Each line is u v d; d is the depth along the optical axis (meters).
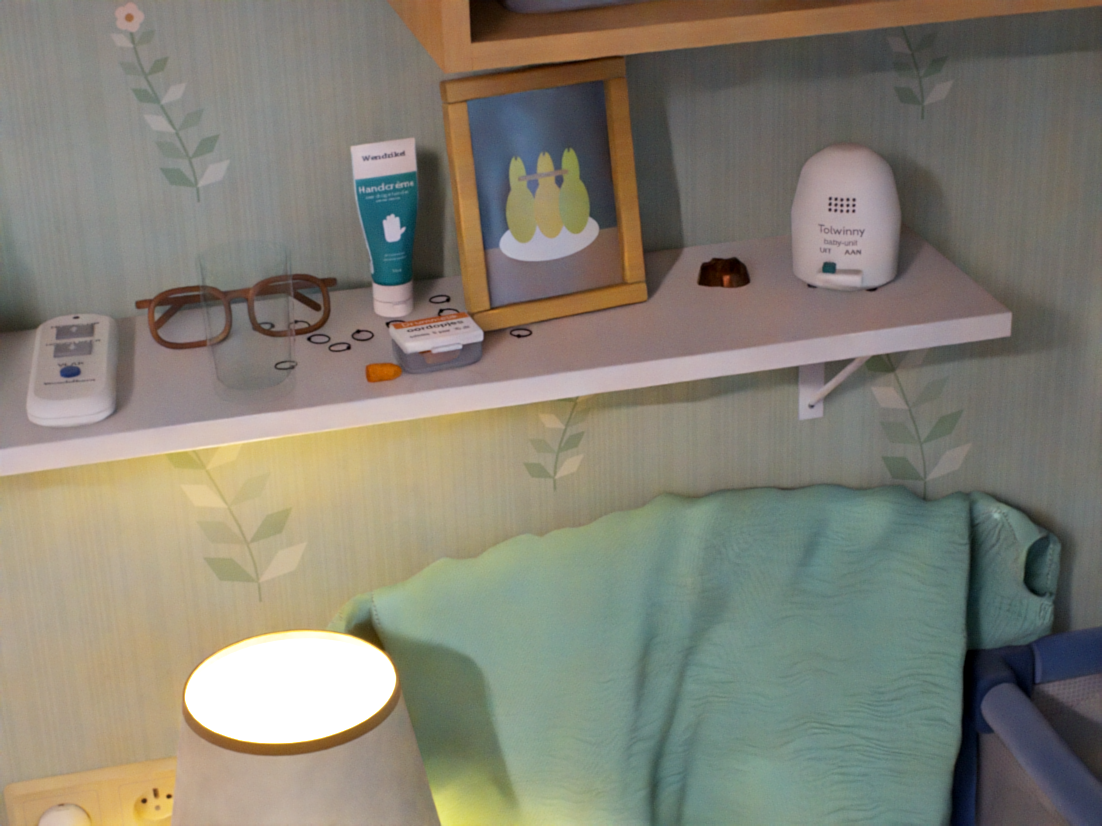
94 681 1.647
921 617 1.718
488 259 1.485
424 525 1.664
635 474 1.693
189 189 1.513
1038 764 1.672
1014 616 1.778
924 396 1.731
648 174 1.595
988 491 1.783
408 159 1.494
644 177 1.596
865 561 1.701
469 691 1.652
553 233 1.499
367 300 1.551
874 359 1.706
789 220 1.639
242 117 1.502
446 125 1.454
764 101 1.595
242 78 1.491
